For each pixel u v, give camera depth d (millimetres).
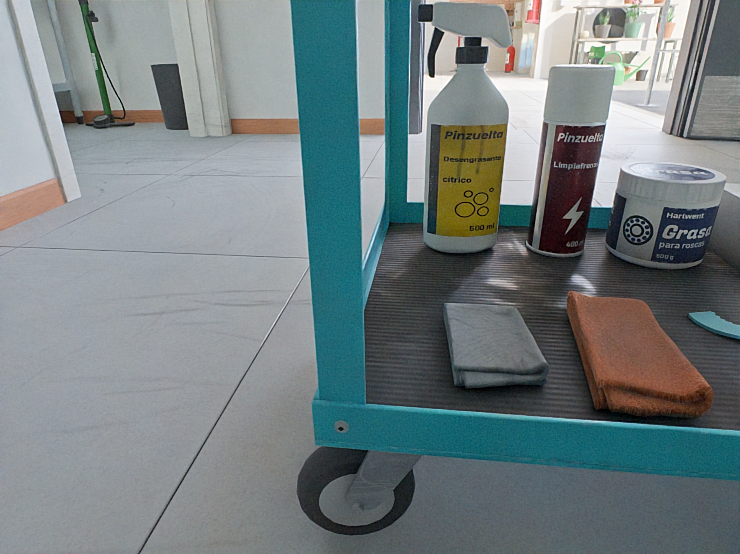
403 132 611
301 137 223
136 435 479
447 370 357
